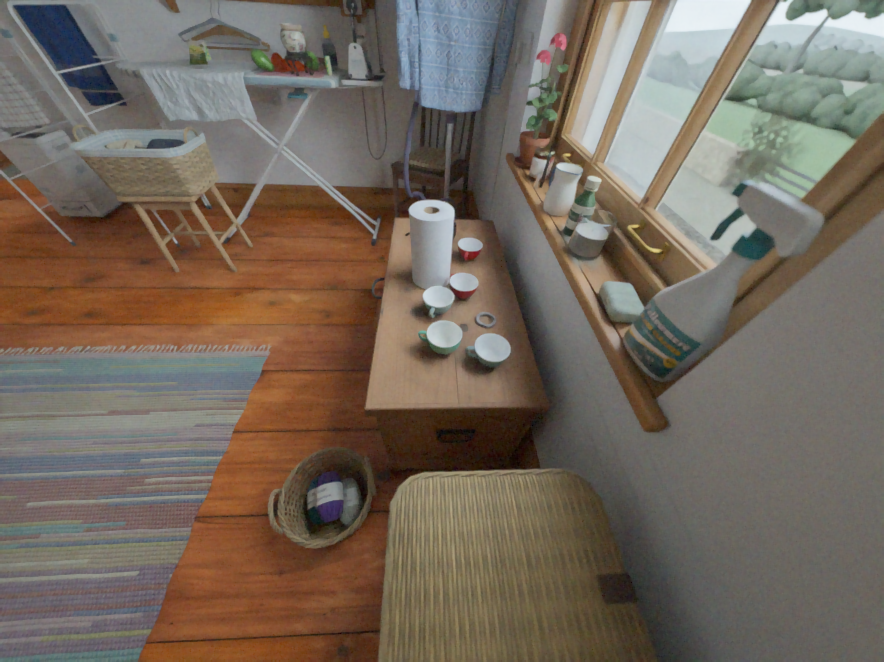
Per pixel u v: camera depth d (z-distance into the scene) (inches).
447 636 13.14
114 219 80.46
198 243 72.72
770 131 16.04
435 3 40.48
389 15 60.77
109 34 58.43
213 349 52.73
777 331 11.36
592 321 22.29
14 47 59.07
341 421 44.94
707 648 14.12
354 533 35.55
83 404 44.39
